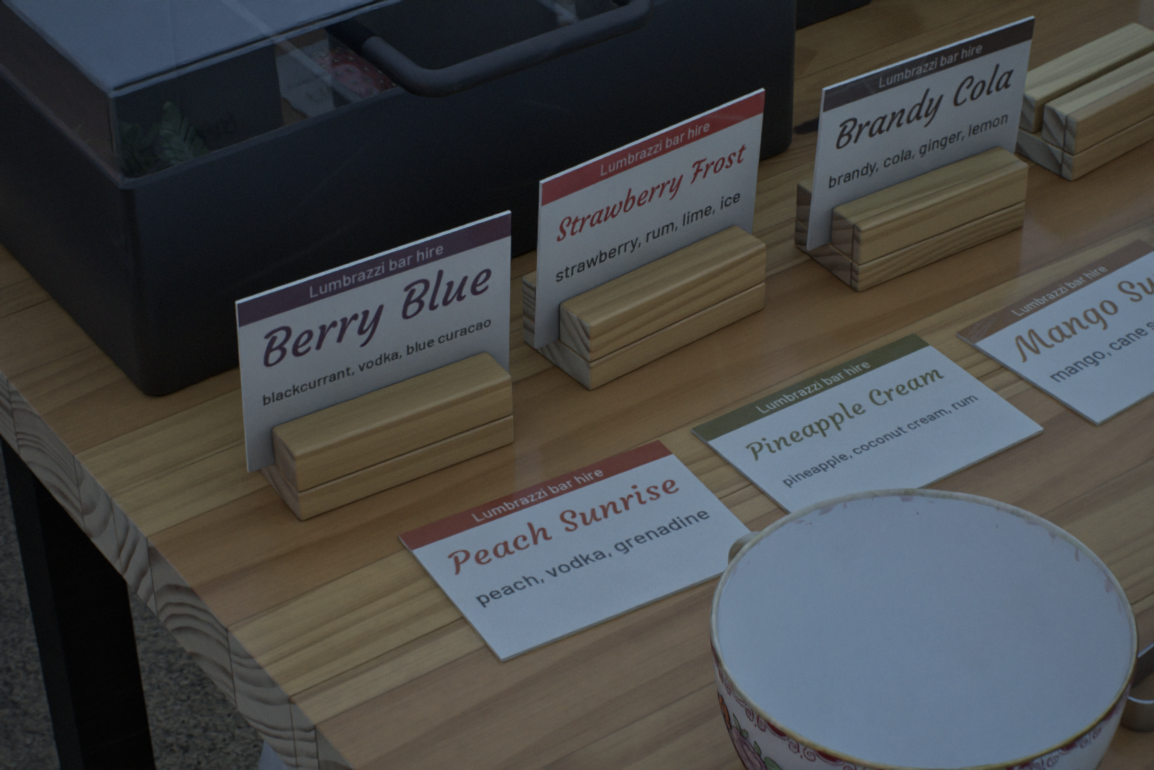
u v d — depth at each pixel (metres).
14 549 1.940
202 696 1.809
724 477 0.756
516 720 0.676
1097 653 0.627
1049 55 0.957
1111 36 0.918
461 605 0.711
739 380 0.795
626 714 0.677
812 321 0.819
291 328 0.722
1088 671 0.630
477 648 0.698
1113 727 0.593
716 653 0.602
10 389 0.801
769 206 0.874
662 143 0.778
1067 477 0.754
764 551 0.638
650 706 0.679
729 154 0.801
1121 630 0.614
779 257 0.849
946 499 0.647
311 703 0.682
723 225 0.818
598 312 0.782
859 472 0.756
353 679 0.689
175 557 0.730
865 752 0.651
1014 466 0.759
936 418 0.776
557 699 0.682
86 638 0.973
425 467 0.757
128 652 0.989
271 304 0.713
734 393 0.789
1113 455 0.762
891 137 0.825
